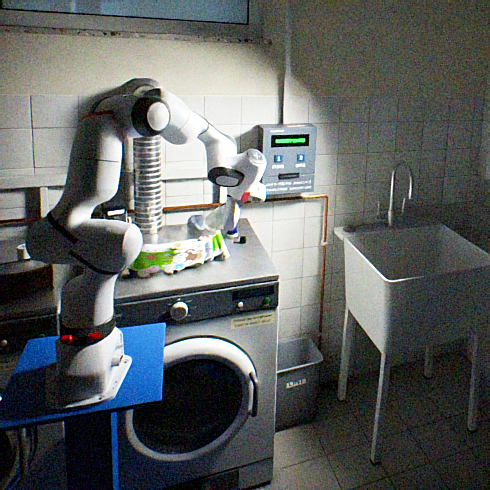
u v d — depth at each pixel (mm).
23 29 1893
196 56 2184
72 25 2010
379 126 2605
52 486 1647
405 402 2651
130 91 2083
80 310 1237
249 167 1691
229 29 2259
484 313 2335
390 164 2674
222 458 1882
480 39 2771
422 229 2678
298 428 2434
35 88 1964
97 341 1254
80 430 1295
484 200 2871
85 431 1300
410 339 2188
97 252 1211
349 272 2441
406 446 2372
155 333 1482
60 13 1988
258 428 1922
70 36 1980
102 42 2029
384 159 2653
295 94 2397
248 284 1800
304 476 2179
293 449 2313
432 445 2387
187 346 1711
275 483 1997
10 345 1517
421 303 2164
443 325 2247
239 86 2283
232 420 1829
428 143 2748
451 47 2705
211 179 1672
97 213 2101
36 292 1616
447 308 2233
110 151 1266
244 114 2308
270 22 2288
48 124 1998
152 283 1716
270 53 2313
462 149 2849
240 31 2280
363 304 2311
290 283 2560
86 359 1223
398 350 2175
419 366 2943
